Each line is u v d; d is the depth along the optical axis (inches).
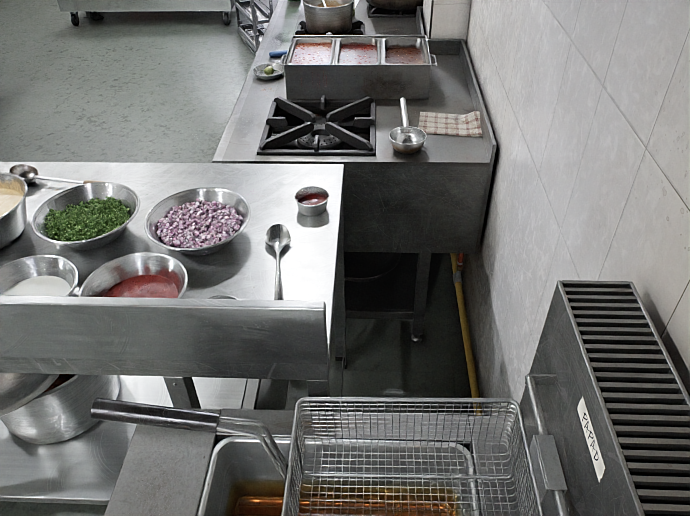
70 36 191.45
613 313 28.64
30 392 64.45
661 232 29.26
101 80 163.96
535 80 52.15
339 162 67.48
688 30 27.05
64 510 68.97
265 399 80.52
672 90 28.40
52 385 75.92
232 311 39.59
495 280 67.35
